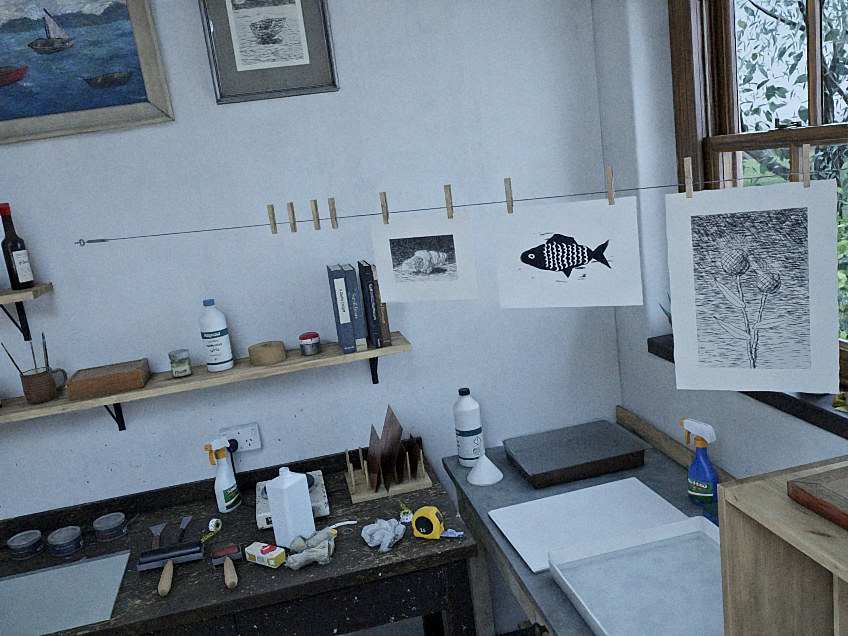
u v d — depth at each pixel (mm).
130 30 2082
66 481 2294
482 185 2399
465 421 2373
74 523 2286
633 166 2275
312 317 2361
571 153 2440
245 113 2212
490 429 2557
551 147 2423
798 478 1038
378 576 1833
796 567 1155
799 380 1356
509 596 2688
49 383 2114
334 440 2449
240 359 2316
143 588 1867
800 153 1816
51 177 2135
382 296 1729
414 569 1849
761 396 1831
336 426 2441
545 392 2574
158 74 2094
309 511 1994
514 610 2703
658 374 2342
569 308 2537
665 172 2280
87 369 2208
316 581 1801
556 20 2353
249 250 2286
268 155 2247
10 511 2276
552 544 1859
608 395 2627
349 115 2275
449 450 2539
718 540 1734
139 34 2078
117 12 2066
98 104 2103
